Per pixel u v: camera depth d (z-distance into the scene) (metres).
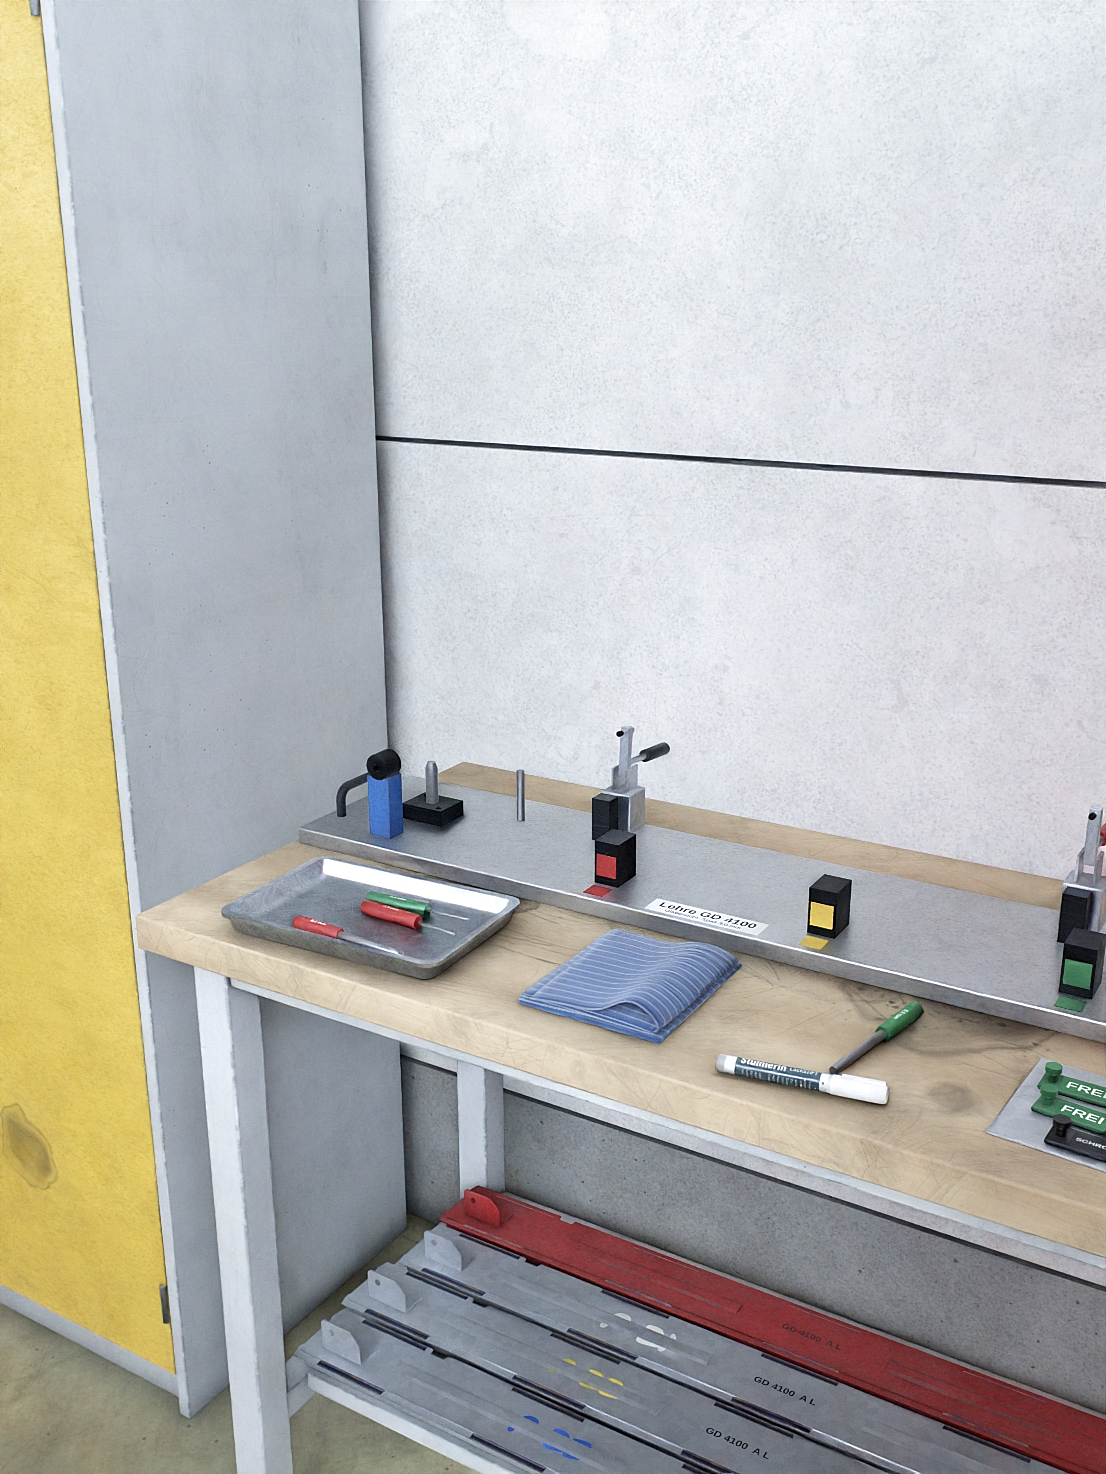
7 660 1.799
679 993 1.345
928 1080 1.237
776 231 1.695
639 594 1.917
